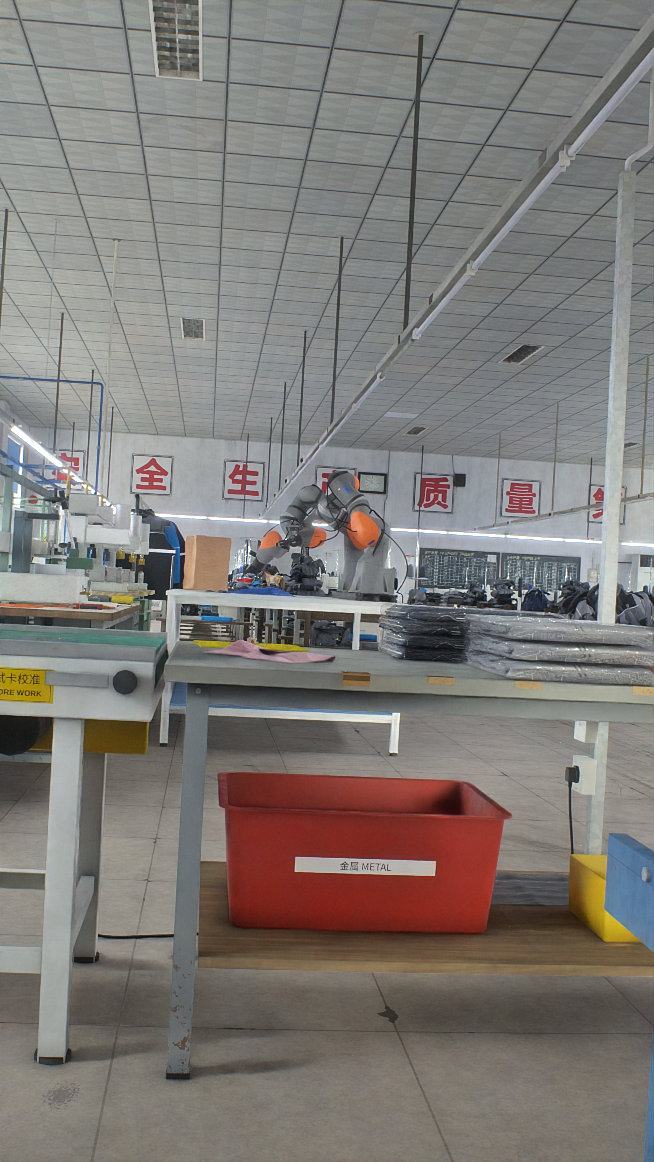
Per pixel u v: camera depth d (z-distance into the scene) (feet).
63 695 6.611
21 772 16.477
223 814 14.336
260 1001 7.916
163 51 22.089
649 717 6.855
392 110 24.325
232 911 7.228
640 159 26.163
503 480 83.946
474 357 49.290
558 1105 6.491
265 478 82.301
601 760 9.479
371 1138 5.981
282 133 25.924
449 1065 6.989
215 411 69.108
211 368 55.258
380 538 21.849
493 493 83.914
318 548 82.667
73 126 26.108
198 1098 6.342
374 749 21.048
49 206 31.984
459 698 6.742
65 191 30.651
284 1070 6.788
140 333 48.178
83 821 8.511
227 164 28.061
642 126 24.320
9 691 6.580
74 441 80.993
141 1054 6.896
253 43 21.590
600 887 7.412
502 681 6.627
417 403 62.106
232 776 8.416
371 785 8.521
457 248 33.888
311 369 54.128
